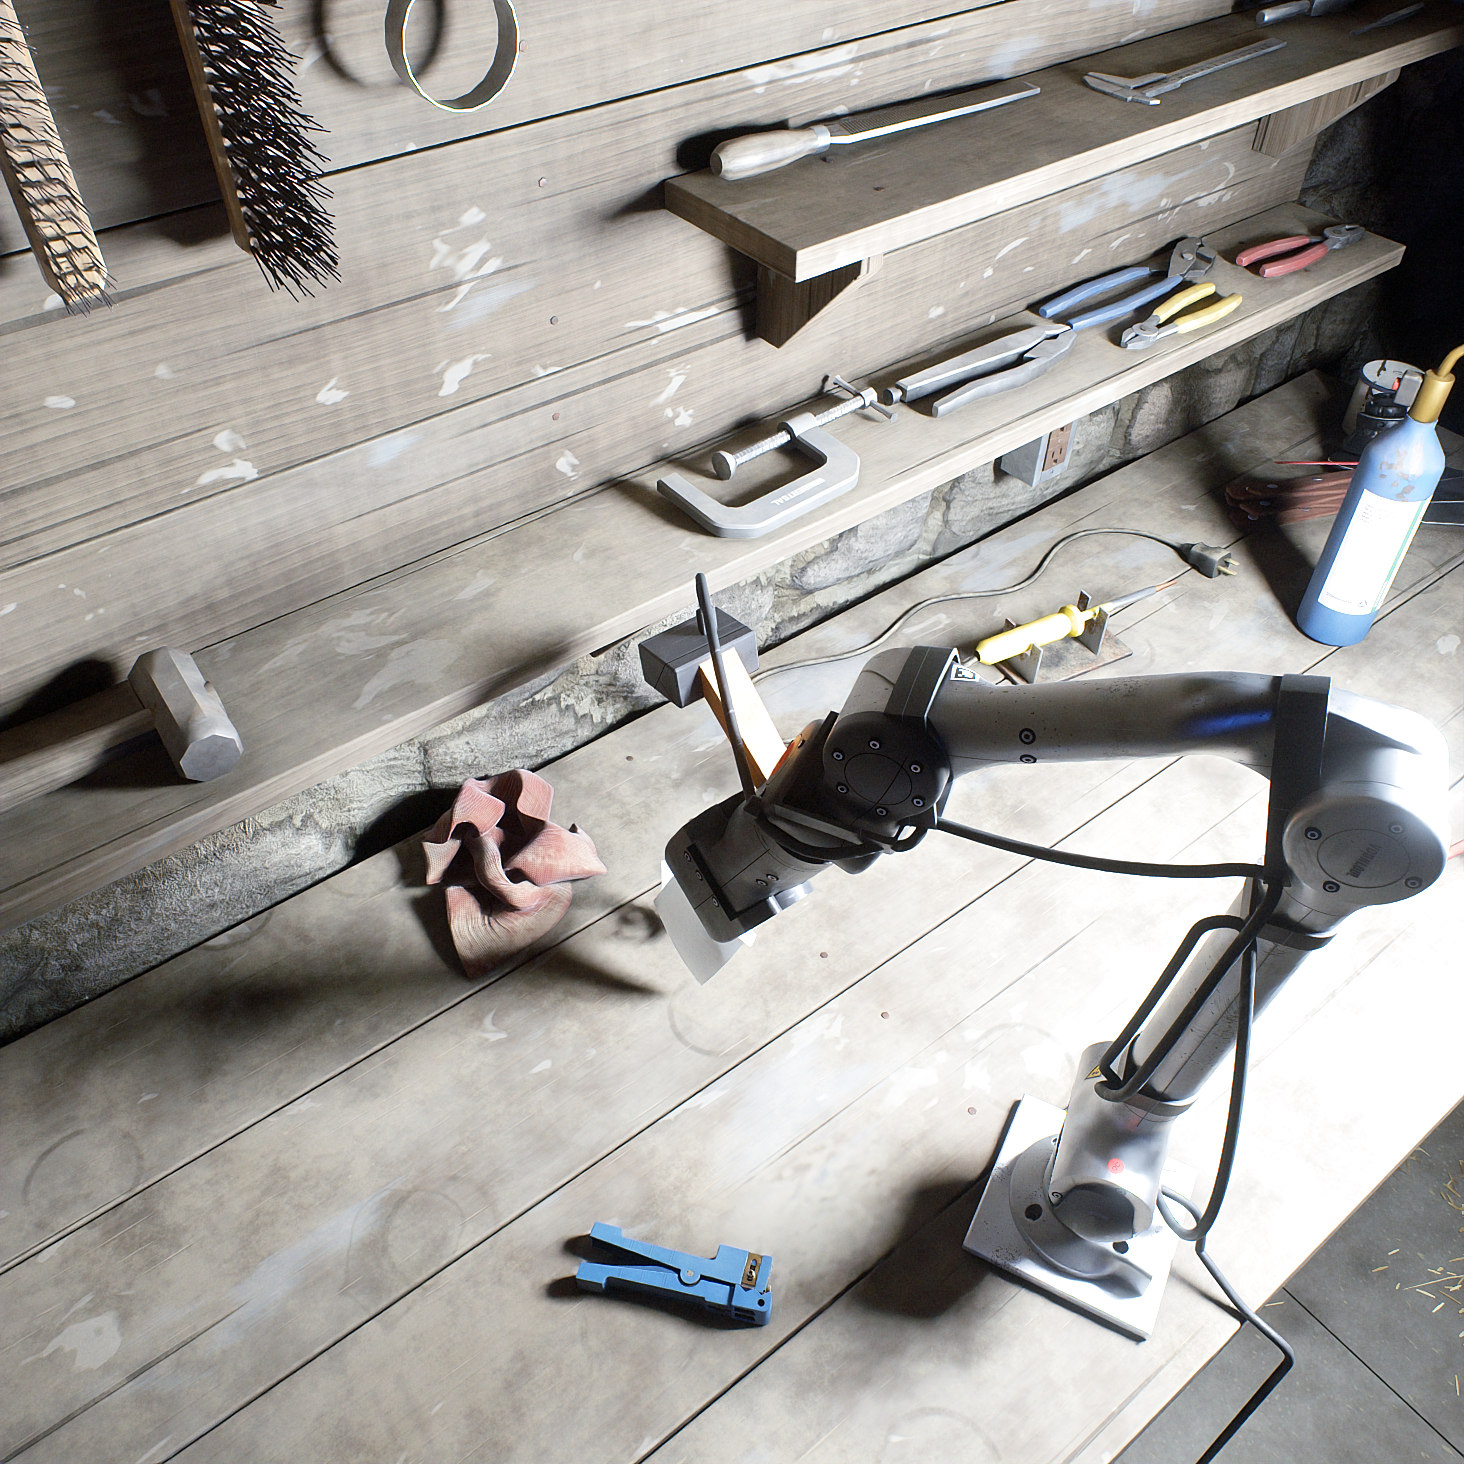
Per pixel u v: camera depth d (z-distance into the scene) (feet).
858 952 3.575
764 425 3.679
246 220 2.346
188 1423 2.703
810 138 3.084
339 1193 3.064
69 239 2.173
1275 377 5.887
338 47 2.416
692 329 3.359
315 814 3.715
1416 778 1.846
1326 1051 3.367
